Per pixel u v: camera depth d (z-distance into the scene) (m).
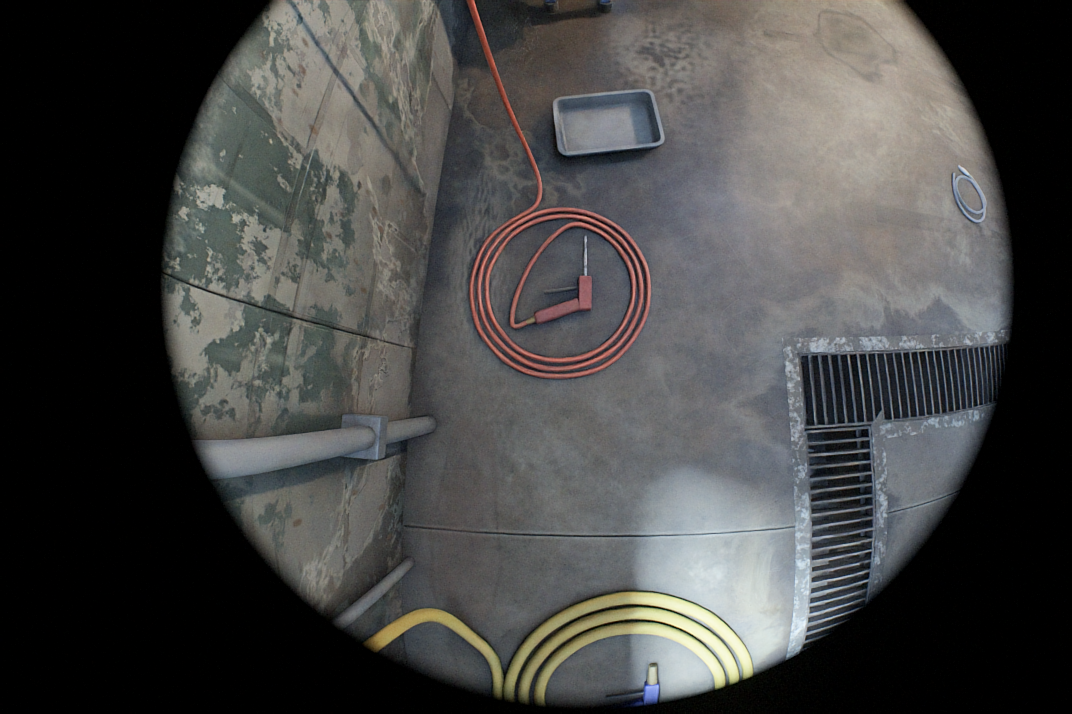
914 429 0.706
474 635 0.589
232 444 0.267
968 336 0.761
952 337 0.761
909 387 0.747
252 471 0.282
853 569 0.649
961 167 0.885
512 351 0.749
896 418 0.728
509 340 0.754
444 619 0.556
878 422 0.713
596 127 0.906
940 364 0.751
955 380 0.742
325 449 0.386
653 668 0.572
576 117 0.914
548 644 0.588
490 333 0.758
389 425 0.546
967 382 0.742
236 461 0.261
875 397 0.745
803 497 0.676
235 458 0.261
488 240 0.814
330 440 0.398
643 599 0.610
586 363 0.741
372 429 0.496
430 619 0.522
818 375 0.750
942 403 0.733
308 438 0.367
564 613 0.607
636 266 0.798
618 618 0.601
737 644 0.581
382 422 0.506
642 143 0.893
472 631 0.594
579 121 0.911
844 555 0.642
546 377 0.735
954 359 0.751
